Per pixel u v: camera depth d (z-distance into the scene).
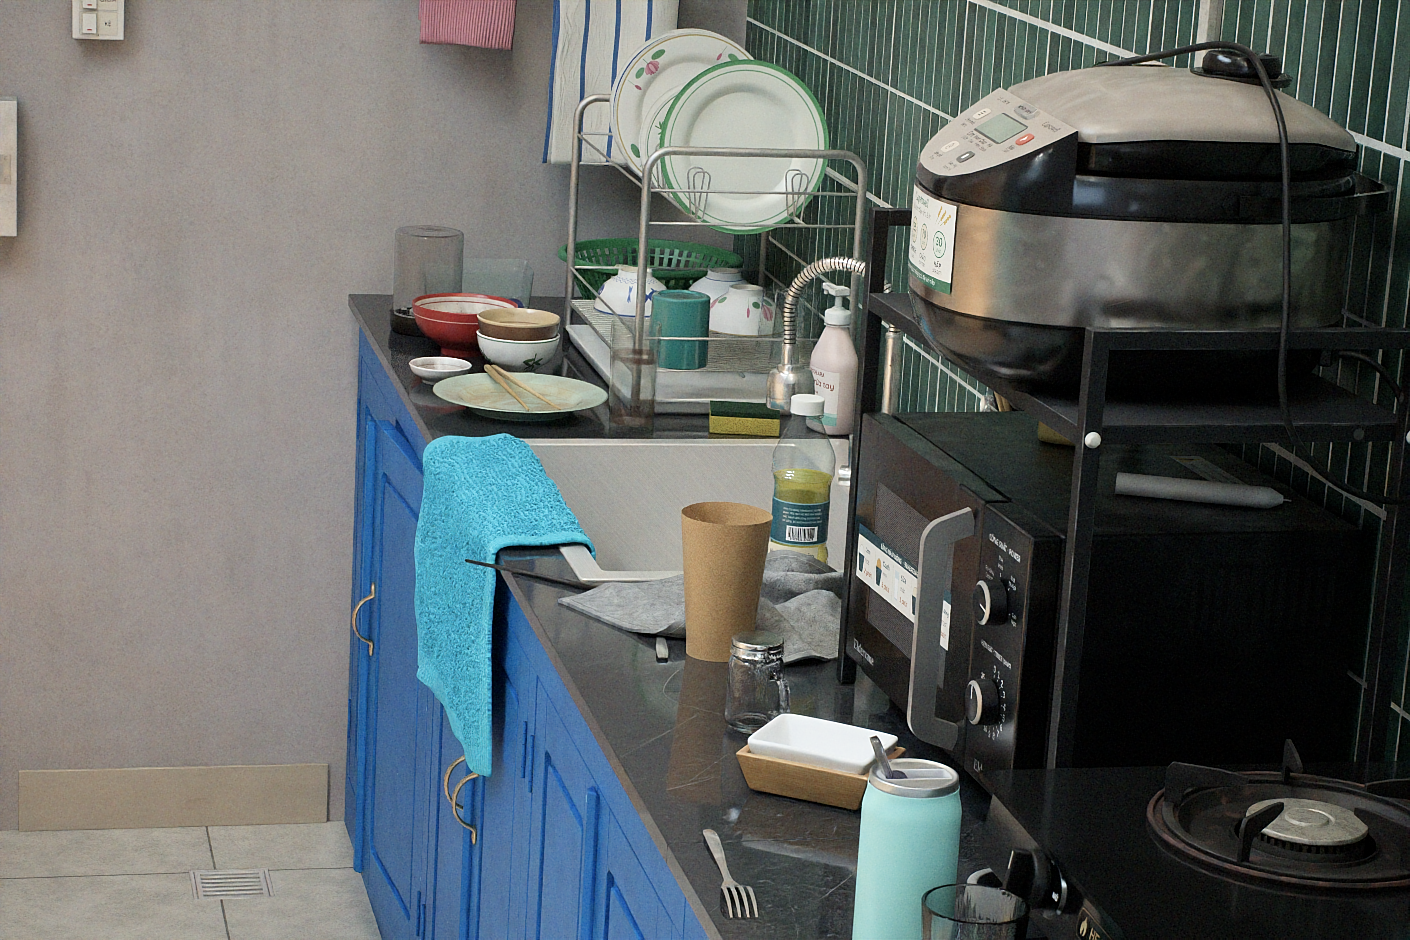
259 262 4.764
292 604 4.912
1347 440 2.545
